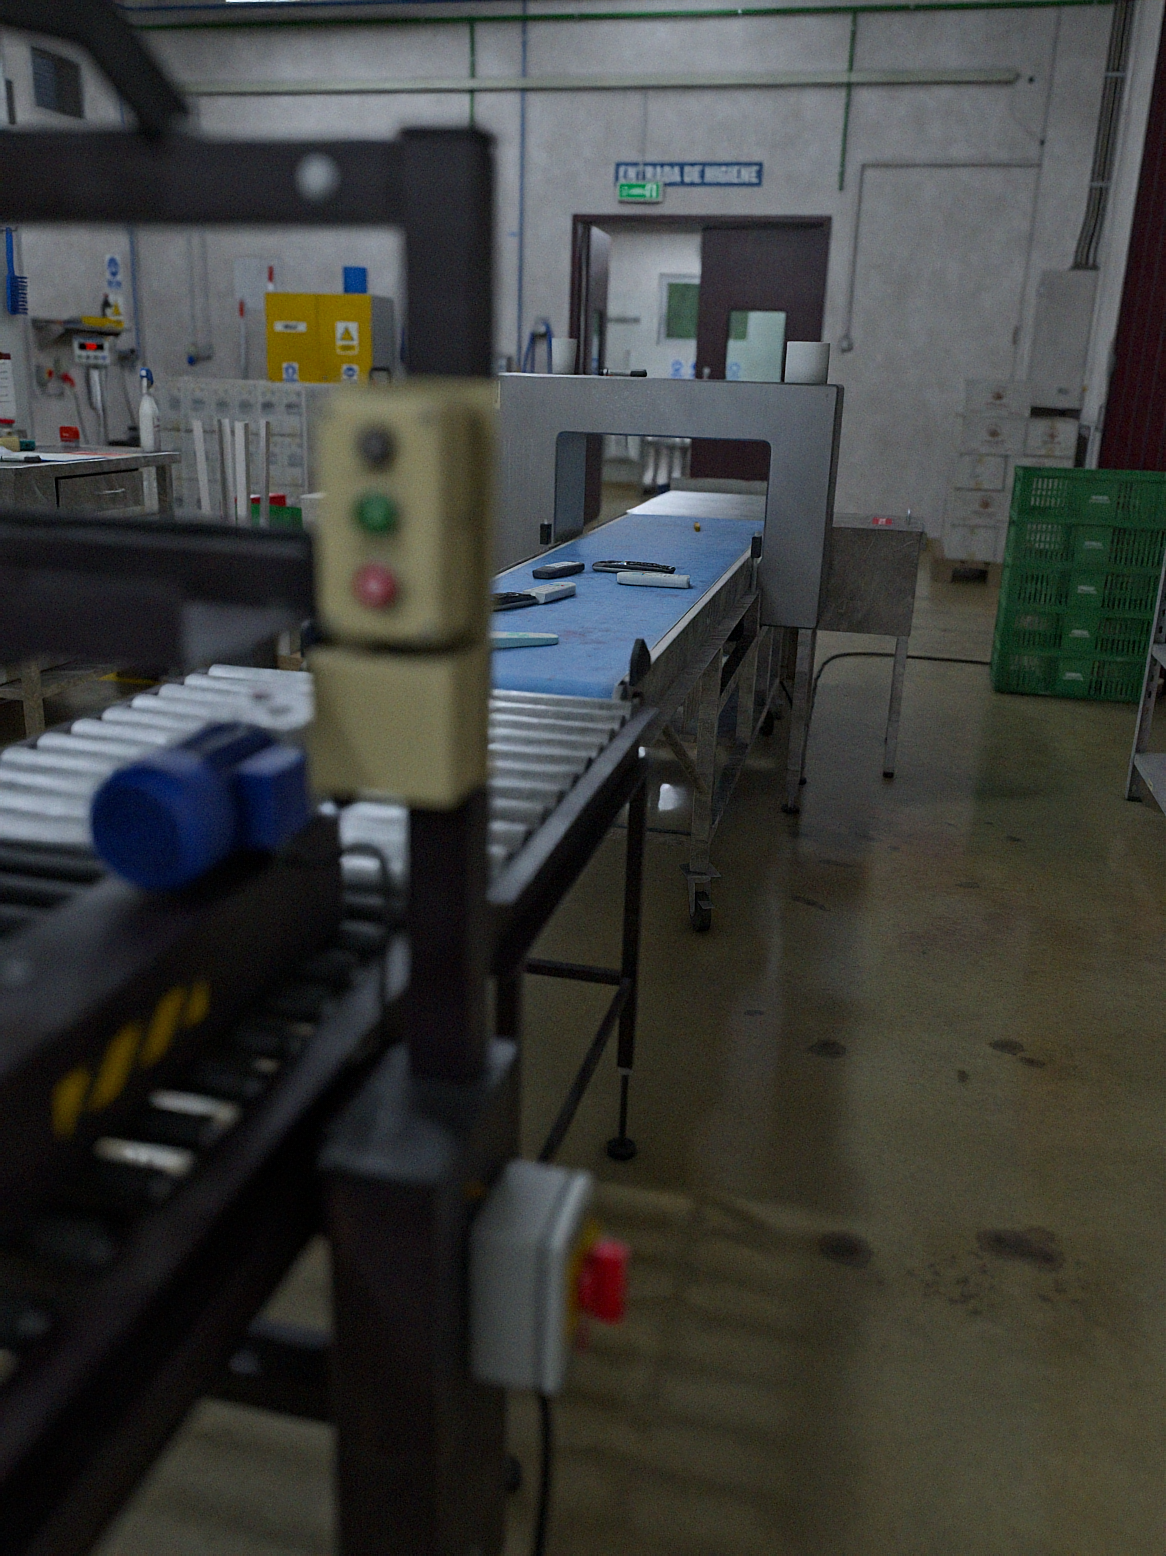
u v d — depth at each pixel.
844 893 3.177
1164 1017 2.602
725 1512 1.433
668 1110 2.213
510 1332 0.923
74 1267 0.707
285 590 0.855
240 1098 0.874
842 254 9.343
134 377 10.744
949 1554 1.391
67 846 1.313
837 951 2.852
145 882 0.917
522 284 9.935
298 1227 0.889
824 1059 2.397
